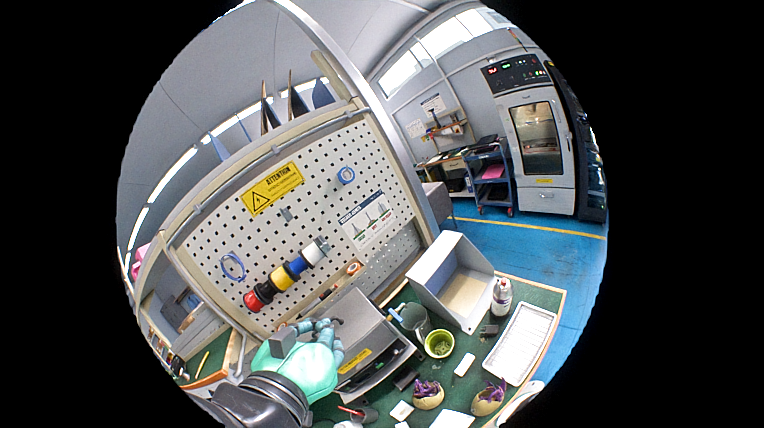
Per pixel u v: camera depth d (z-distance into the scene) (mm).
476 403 137
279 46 847
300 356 106
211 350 263
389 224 607
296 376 84
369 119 529
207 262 332
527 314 275
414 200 715
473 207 2050
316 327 195
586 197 404
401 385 321
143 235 998
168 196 1364
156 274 307
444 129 1903
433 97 1915
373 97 538
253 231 398
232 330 336
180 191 1631
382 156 567
